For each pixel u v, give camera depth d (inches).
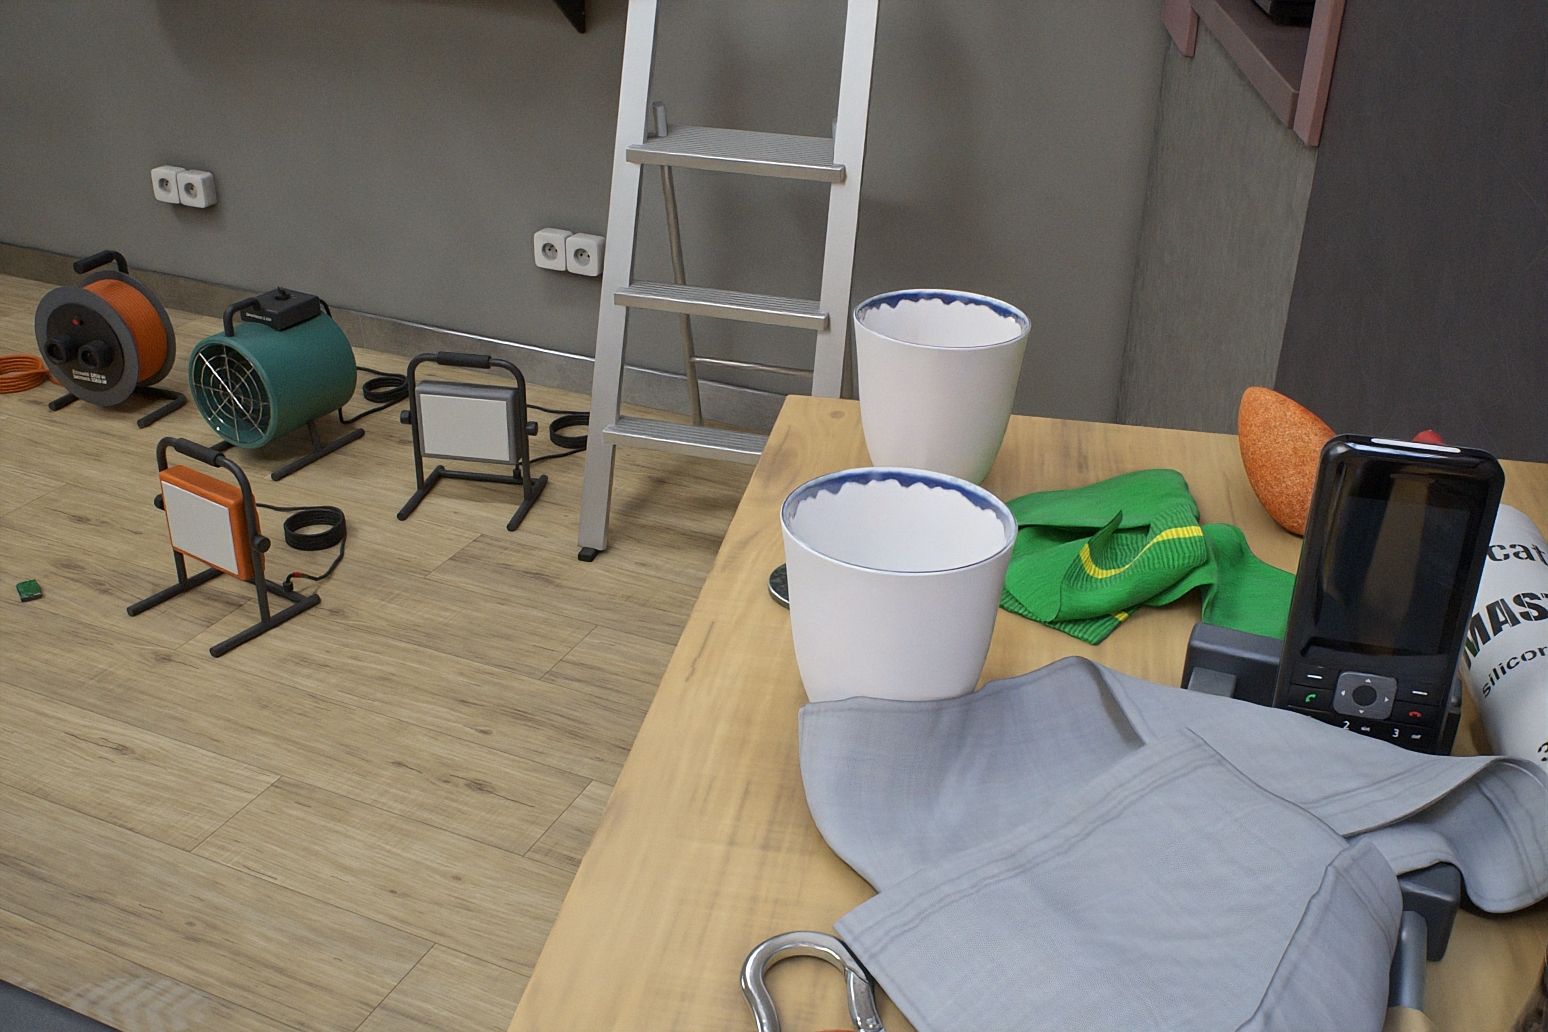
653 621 104.45
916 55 114.10
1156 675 23.71
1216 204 82.56
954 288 120.53
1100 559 25.96
